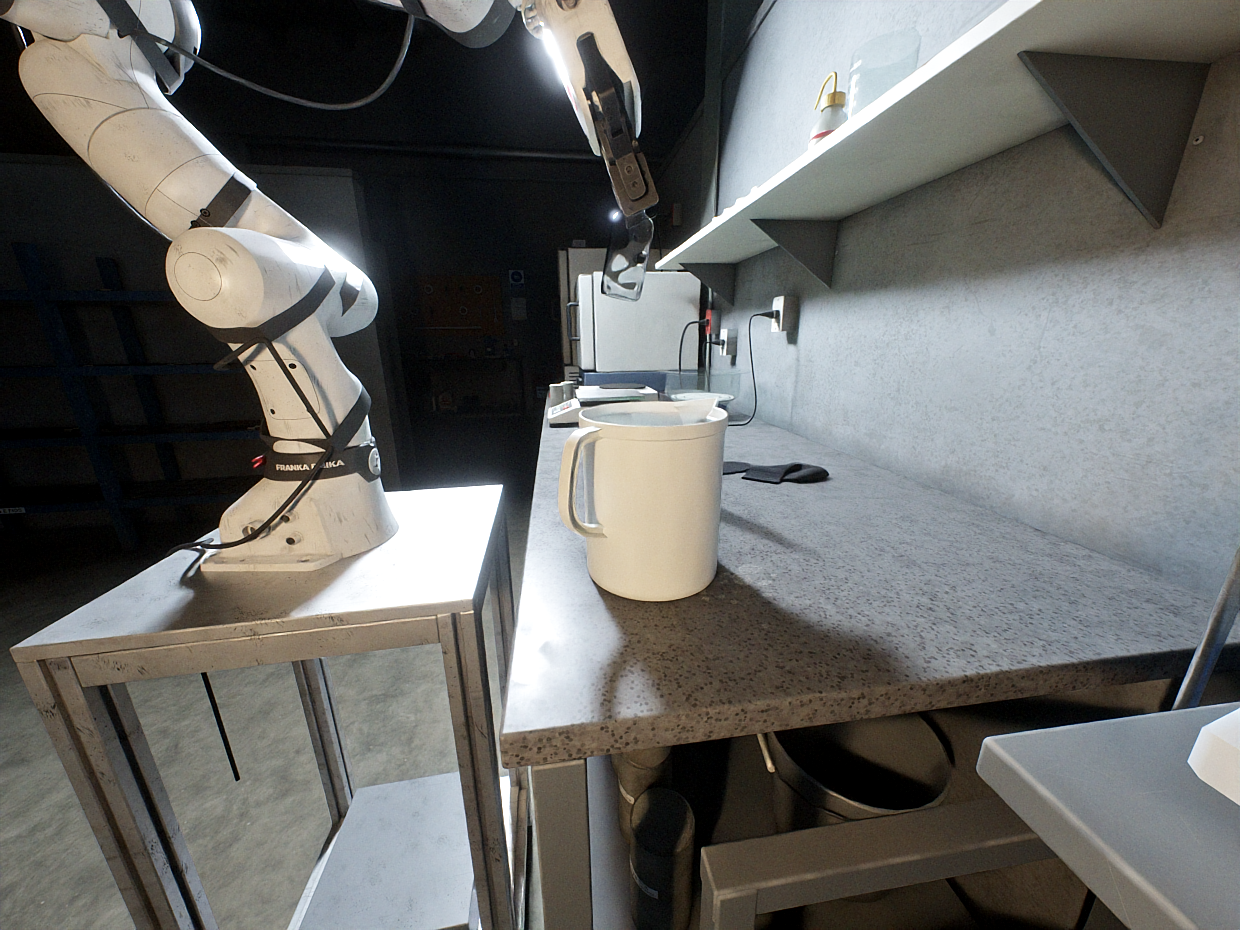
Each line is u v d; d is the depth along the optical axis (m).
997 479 0.679
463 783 0.535
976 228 0.693
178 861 0.525
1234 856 0.139
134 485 2.674
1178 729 0.183
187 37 0.501
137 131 0.448
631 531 0.423
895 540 0.567
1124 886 0.137
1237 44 0.418
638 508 0.415
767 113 1.319
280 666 1.581
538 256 6.069
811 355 1.153
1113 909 0.140
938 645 0.376
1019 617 0.412
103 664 0.426
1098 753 0.172
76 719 0.434
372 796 0.878
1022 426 0.639
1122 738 0.179
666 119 5.844
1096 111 0.442
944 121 0.552
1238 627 0.396
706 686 0.334
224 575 0.527
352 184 2.526
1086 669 0.357
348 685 1.488
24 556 2.440
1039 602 0.434
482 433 5.451
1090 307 0.553
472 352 6.103
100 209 2.400
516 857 0.868
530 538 0.586
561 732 0.300
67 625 0.438
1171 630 0.392
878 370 0.916
